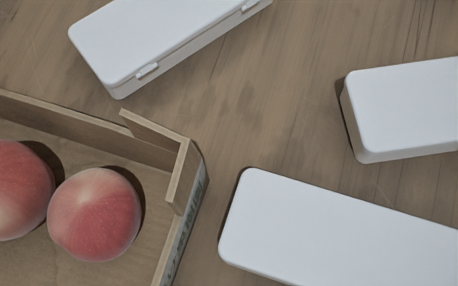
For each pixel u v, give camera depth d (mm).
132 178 412
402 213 366
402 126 394
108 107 450
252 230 364
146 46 431
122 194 351
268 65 462
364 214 366
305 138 432
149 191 407
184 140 311
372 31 474
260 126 438
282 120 439
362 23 478
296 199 372
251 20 483
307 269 352
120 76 420
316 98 447
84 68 467
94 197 341
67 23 488
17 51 477
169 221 396
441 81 409
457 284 345
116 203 344
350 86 409
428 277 347
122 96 448
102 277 380
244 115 442
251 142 432
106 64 425
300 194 374
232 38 475
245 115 442
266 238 361
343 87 451
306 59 464
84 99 454
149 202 403
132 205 354
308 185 377
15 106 391
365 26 476
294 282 349
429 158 421
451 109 398
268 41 473
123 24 441
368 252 355
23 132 432
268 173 381
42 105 370
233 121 440
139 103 450
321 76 456
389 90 407
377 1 488
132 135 358
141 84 453
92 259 352
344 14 483
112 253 354
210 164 425
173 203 295
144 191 407
